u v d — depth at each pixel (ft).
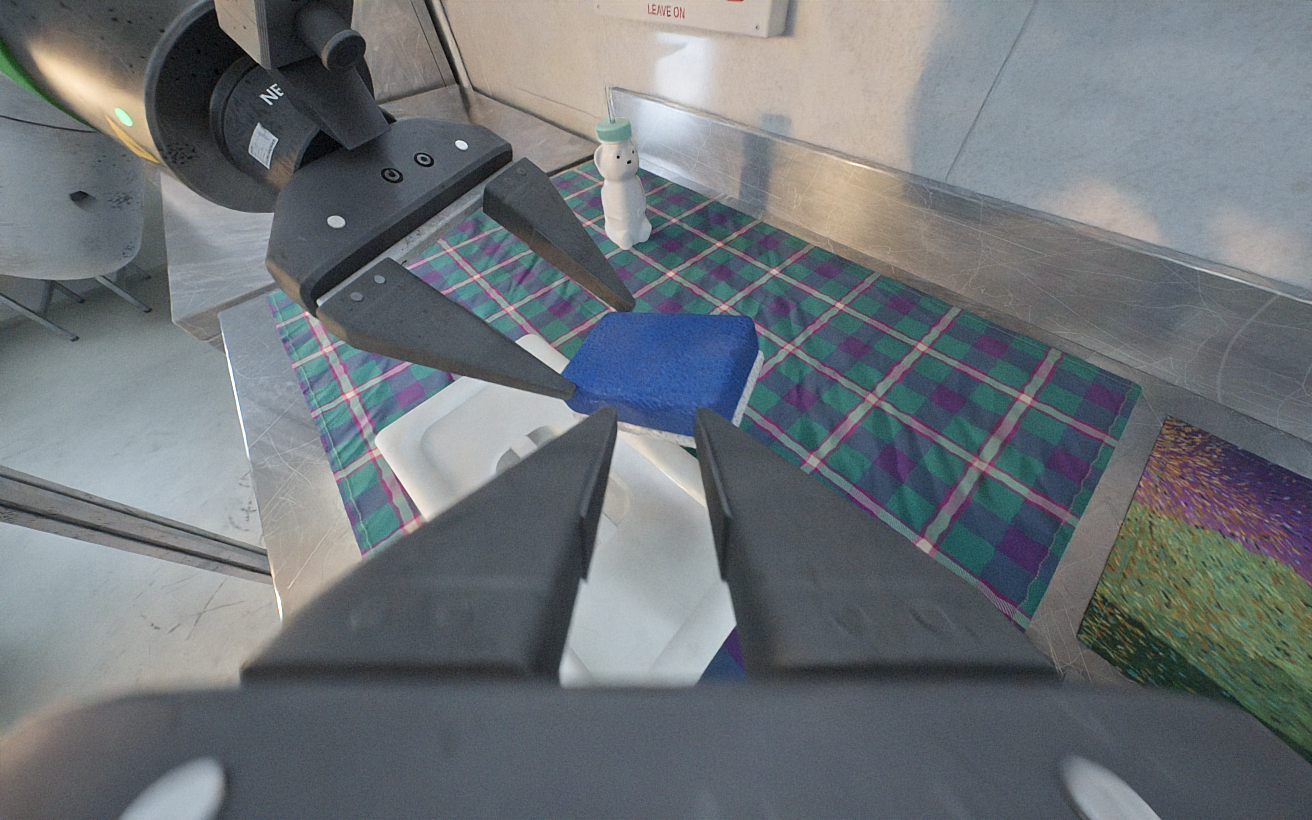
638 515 0.954
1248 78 0.849
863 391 1.216
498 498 0.271
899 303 1.453
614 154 1.462
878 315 1.422
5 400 5.436
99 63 0.425
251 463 1.189
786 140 1.657
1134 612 0.821
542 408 1.176
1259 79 0.840
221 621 3.509
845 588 0.196
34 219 0.638
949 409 1.157
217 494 4.315
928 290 1.495
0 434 5.051
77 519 1.670
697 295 1.554
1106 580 0.860
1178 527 0.918
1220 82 0.876
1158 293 1.084
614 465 1.043
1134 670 0.763
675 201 2.043
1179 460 1.019
